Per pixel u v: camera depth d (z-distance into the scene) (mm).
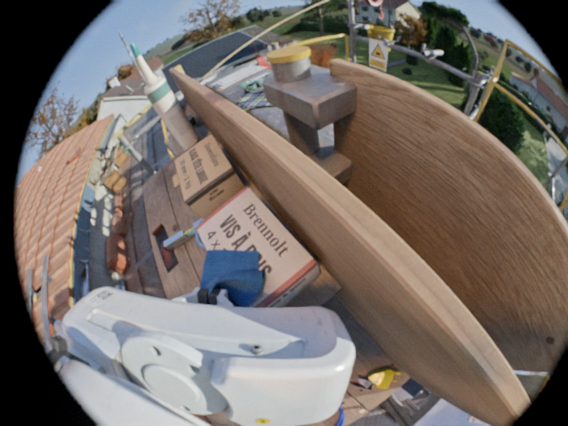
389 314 141
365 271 125
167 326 84
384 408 816
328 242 160
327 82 184
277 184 181
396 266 90
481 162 115
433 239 234
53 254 640
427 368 143
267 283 194
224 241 223
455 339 67
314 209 133
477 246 165
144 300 102
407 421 287
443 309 75
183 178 290
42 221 697
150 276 1489
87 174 1373
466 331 66
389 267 91
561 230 55
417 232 258
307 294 250
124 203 2079
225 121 198
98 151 1749
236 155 307
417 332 107
